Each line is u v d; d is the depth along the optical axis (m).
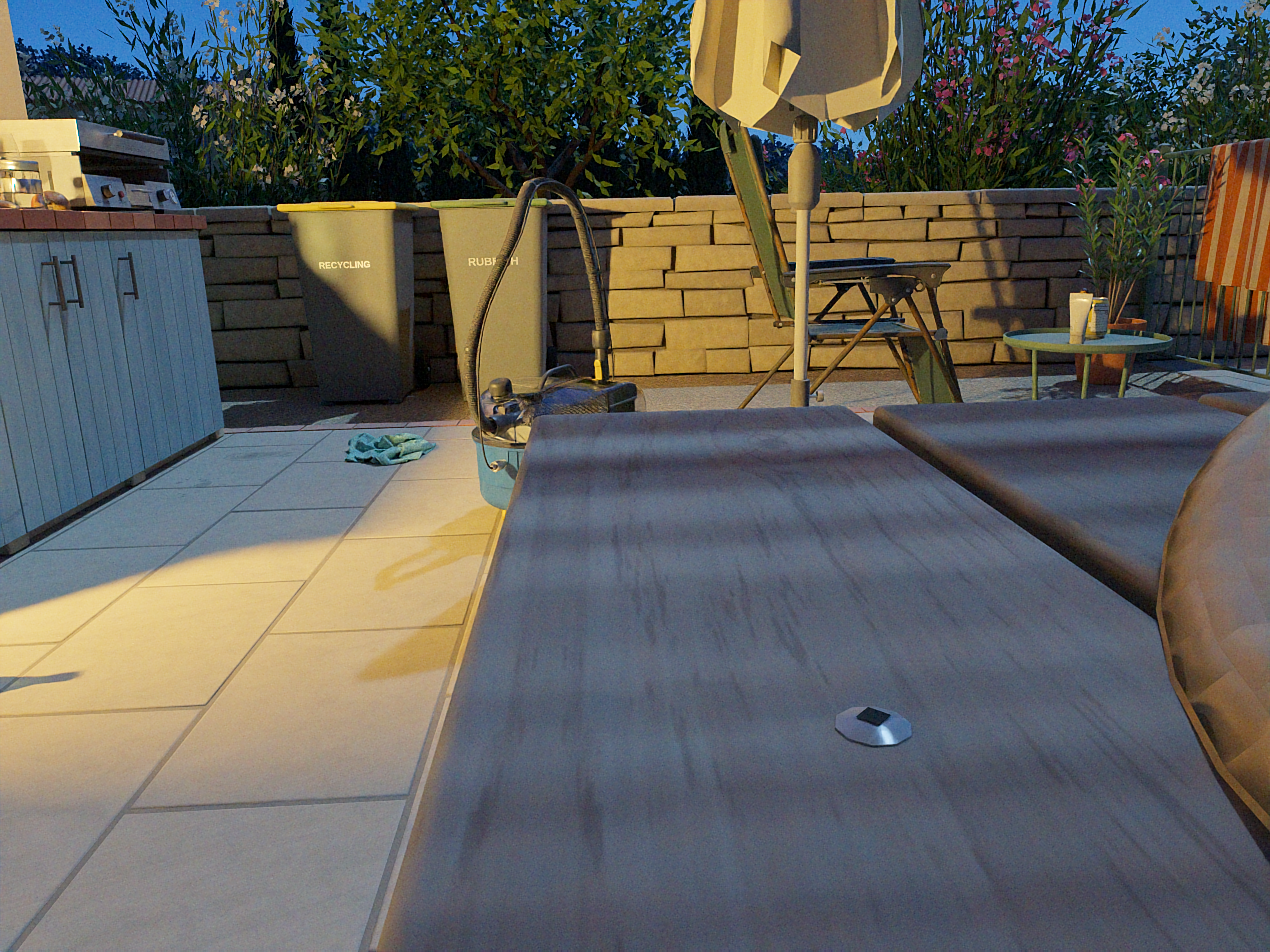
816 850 0.078
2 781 1.420
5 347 2.412
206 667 1.780
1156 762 0.090
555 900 0.073
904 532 0.158
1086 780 0.087
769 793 0.086
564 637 0.120
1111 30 6.812
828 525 0.162
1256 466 0.141
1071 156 4.630
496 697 0.105
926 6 7.314
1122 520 0.161
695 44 2.362
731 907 0.072
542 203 4.231
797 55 2.181
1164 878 0.074
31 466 2.504
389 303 4.356
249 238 4.868
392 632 1.921
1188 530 0.136
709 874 0.075
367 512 2.754
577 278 5.017
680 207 4.935
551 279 5.012
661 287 5.107
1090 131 12.835
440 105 6.646
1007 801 0.084
